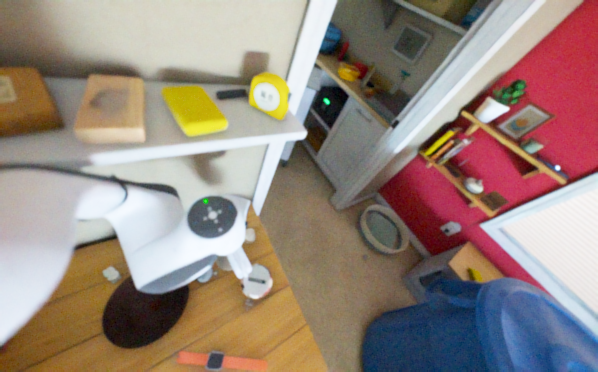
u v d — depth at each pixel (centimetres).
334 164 191.9
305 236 161.9
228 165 61.5
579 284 114.5
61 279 50.5
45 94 22.7
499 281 81.3
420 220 182.0
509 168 127.6
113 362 44.6
